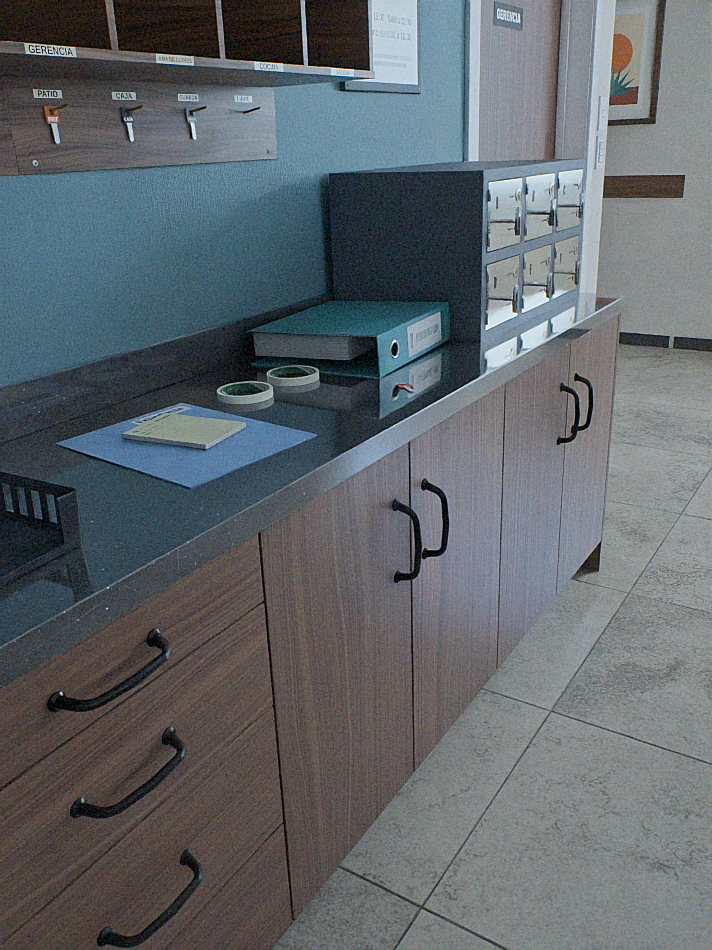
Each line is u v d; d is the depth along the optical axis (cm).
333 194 179.3
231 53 140.0
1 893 78.6
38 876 82.1
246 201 162.7
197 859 103.5
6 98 116.5
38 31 108.1
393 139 202.8
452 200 165.0
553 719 183.8
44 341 129.6
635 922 135.9
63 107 120.7
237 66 120.6
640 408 386.6
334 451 115.4
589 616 222.3
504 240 173.1
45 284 128.0
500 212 169.2
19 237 122.9
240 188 160.6
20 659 74.7
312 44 153.2
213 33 117.2
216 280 159.4
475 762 172.1
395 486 130.3
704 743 174.7
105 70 114.6
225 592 99.2
